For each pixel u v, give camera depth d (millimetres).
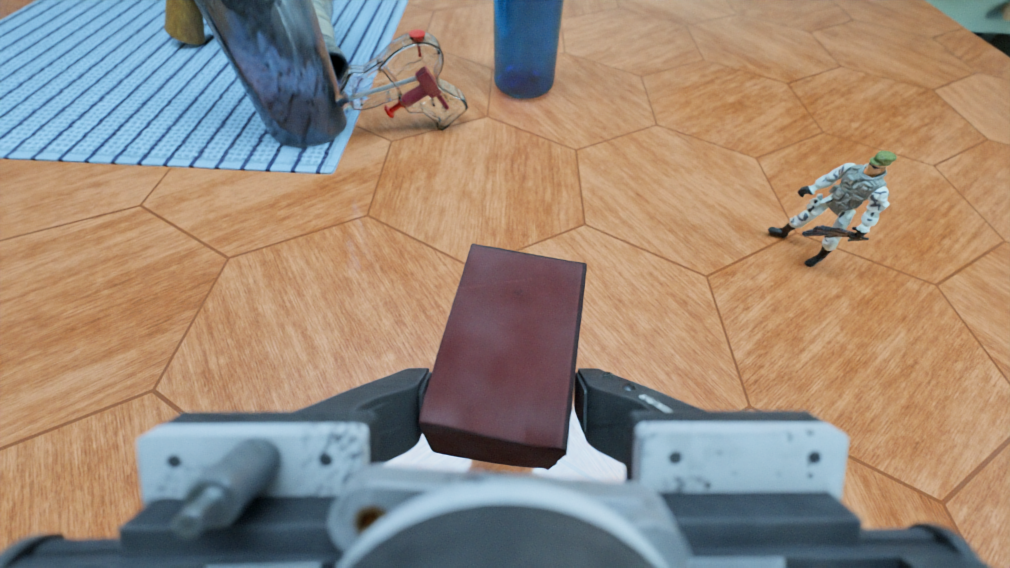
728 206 378
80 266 305
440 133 424
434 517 52
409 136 419
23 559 72
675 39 583
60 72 452
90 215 335
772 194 391
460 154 405
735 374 277
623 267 329
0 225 324
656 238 350
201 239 326
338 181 373
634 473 86
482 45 545
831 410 266
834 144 445
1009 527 230
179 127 405
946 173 423
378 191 368
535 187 381
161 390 253
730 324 301
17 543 73
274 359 268
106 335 273
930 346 298
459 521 50
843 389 275
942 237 366
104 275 301
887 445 254
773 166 417
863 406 268
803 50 579
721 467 83
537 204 368
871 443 254
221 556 73
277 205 352
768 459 83
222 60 485
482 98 468
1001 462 251
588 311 302
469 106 457
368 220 346
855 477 242
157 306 288
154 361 264
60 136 388
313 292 301
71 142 384
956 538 77
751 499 81
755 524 76
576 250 337
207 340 274
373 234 337
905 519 230
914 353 294
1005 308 322
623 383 139
